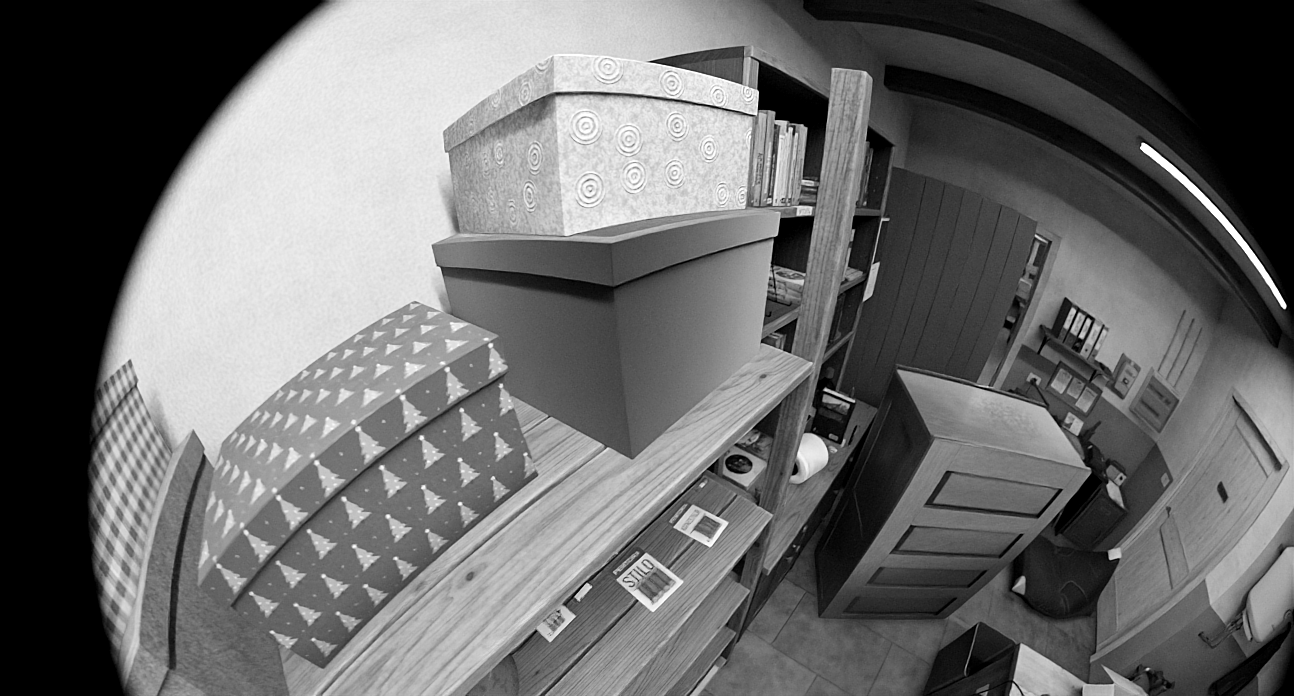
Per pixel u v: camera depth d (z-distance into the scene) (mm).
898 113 1389
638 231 250
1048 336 1801
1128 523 1738
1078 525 2189
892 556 1456
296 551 163
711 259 337
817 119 712
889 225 1401
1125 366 1509
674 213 312
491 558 301
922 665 1745
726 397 471
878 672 1739
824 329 505
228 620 126
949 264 1335
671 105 222
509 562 300
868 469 1537
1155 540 1350
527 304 322
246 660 128
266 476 145
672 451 400
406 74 166
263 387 260
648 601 680
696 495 859
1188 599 776
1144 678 1021
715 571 730
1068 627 1777
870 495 1489
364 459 196
